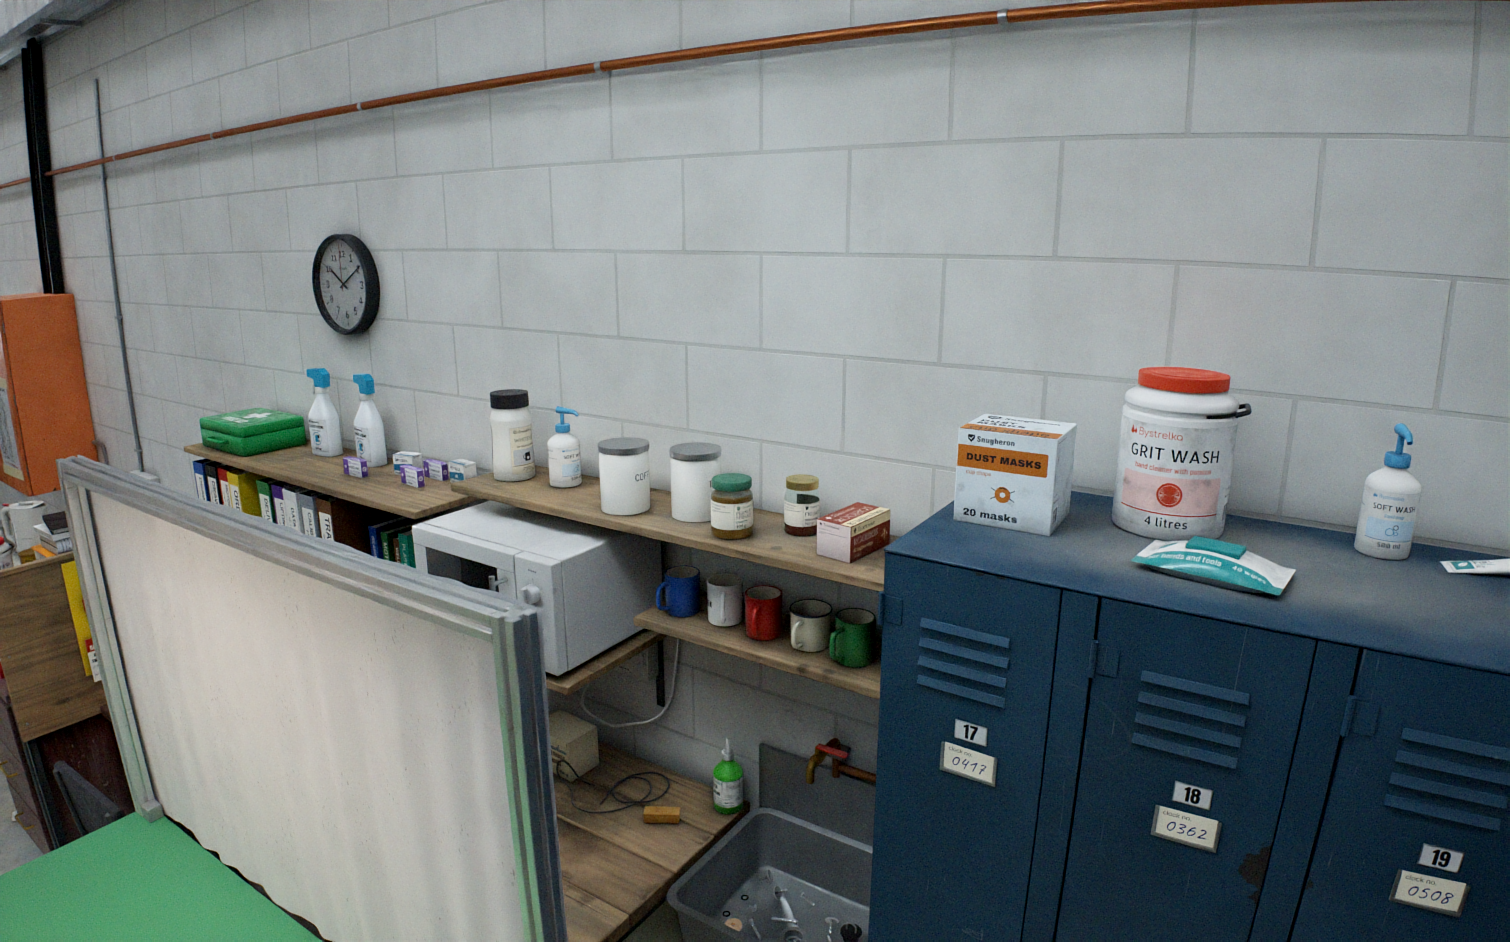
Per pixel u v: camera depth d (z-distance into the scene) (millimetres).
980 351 1592
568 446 2066
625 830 1995
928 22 1477
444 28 2157
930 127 1556
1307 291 1292
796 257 1756
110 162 3379
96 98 3339
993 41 1465
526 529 1991
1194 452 1233
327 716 1409
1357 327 1264
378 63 2321
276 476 2468
